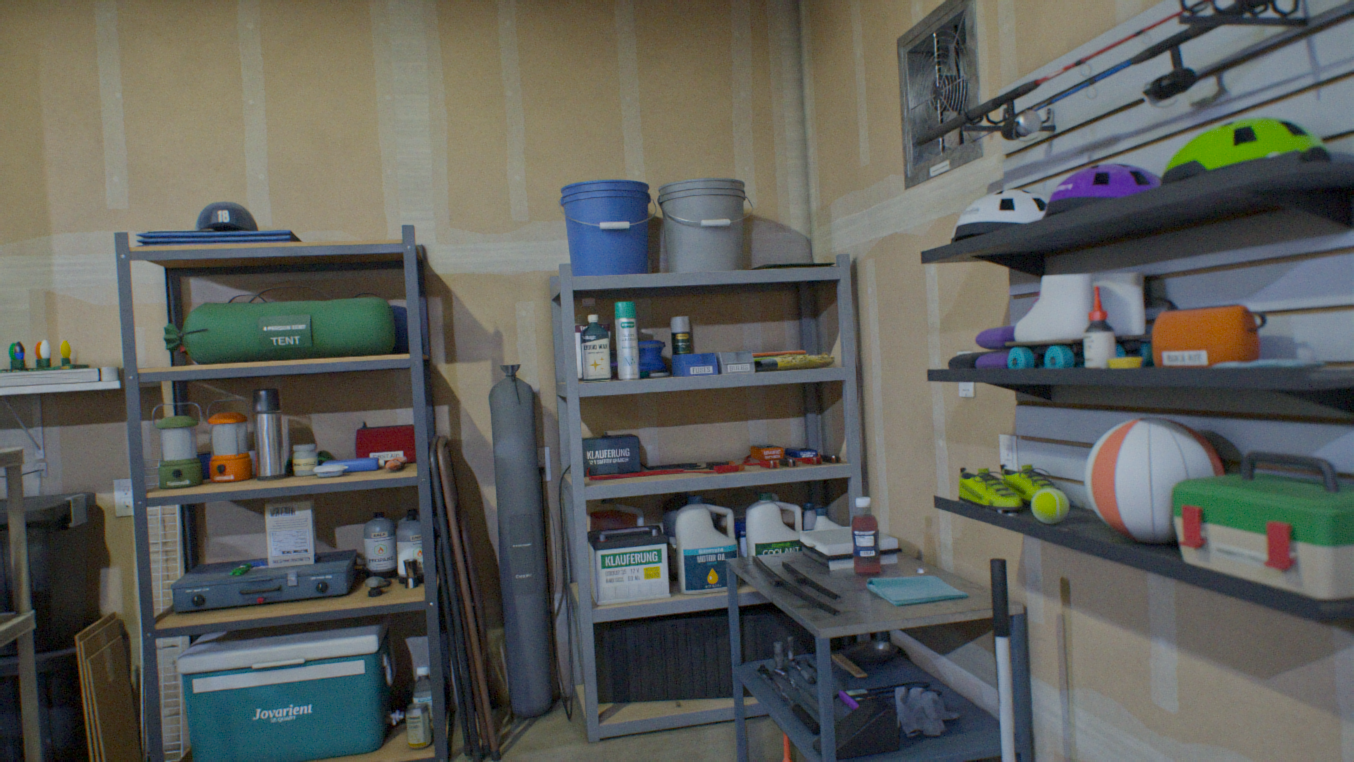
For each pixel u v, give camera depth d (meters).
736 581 2.829
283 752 2.699
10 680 2.511
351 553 2.968
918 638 2.744
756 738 2.909
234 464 2.721
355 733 2.735
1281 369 1.161
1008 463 2.203
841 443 3.243
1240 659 1.560
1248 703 1.549
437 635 2.722
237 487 2.610
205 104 2.987
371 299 2.765
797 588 2.399
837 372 2.989
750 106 3.365
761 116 3.374
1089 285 1.620
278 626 2.893
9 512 2.260
